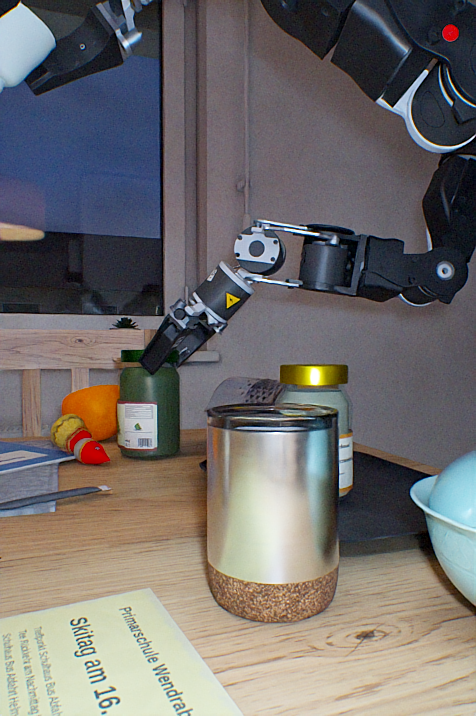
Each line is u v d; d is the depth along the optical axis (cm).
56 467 59.8
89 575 32.0
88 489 48.3
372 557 34.7
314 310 168.8
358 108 172.5
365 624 26.2
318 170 168.3
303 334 167.7
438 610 27.6
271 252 61.9
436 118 37.5
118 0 38.5
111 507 45.9
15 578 31.6
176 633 25.4
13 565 33.5
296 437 25.7
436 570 32.7
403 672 22.3
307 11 36.4
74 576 31.9
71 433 64.2
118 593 29.6
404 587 30.3
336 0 34.5
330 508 27.0
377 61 36.1
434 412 184.2
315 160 167.9
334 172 170.1
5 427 136.3
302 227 63.4
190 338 72.6
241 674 22.2
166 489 51.8
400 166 178.0
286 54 164.1
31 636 25.1
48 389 143.9
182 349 72.4
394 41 33.8
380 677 22.0
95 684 21.5
